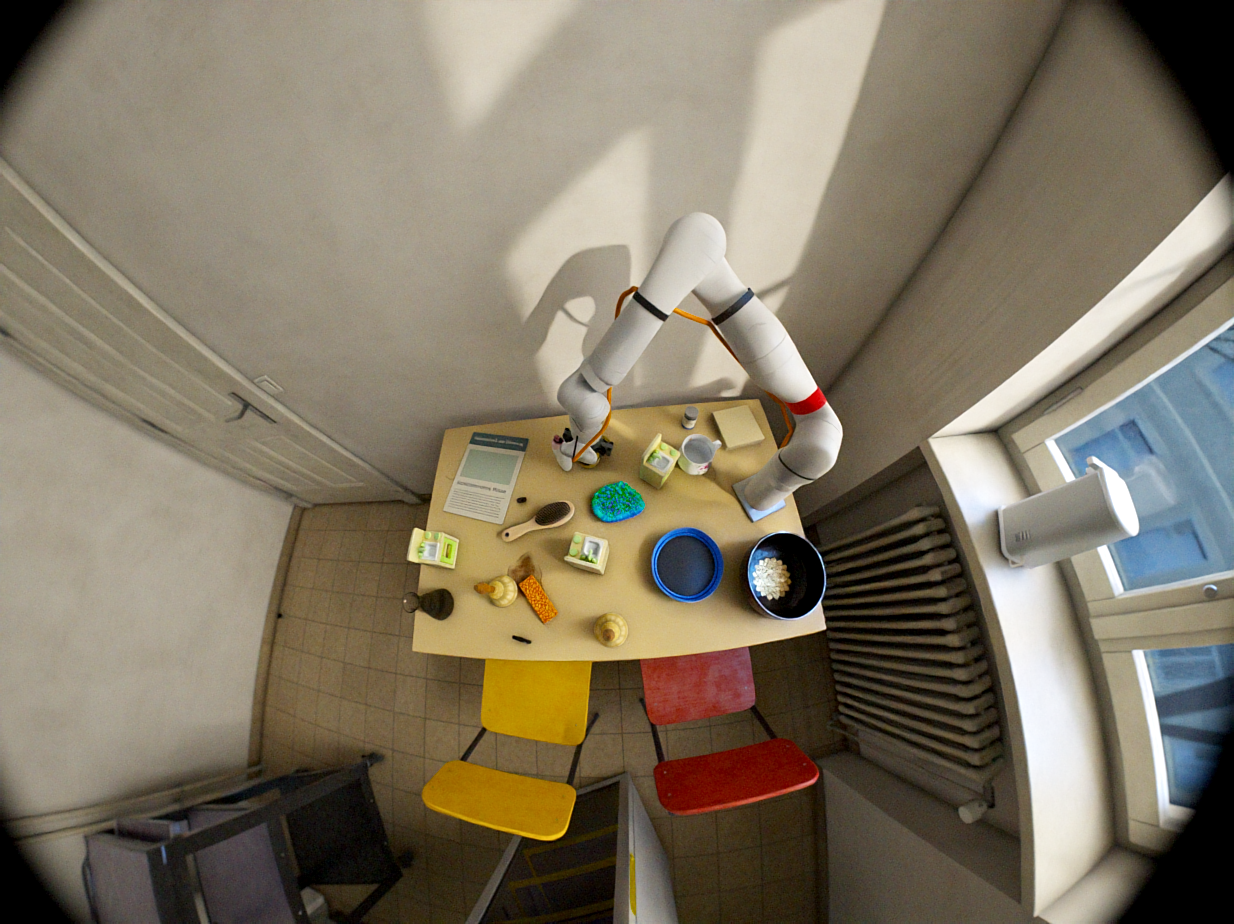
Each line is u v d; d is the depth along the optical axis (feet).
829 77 0.791
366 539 5.352
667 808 1.430
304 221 1.268
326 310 1.858
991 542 1.336
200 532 3.451
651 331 1.440
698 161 1.256
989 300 1.131
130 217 0.755
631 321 1.415
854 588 2.885
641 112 1.059
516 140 1.152
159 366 1.841
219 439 3.200
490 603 2.347
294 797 1.905
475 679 4.063
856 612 2.815
